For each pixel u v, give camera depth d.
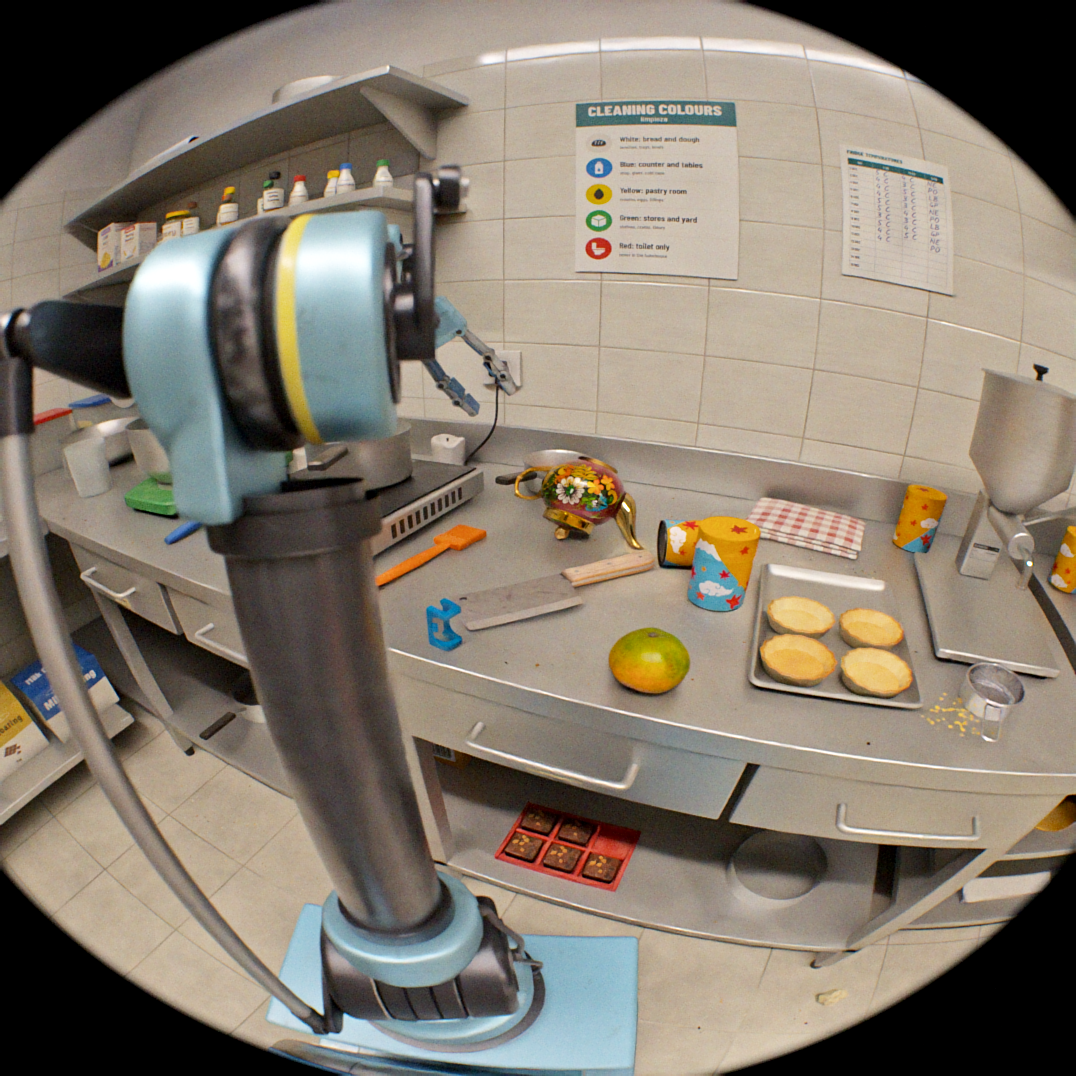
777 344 0.917
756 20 0.540
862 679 0.540
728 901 0.853
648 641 0.537
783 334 0.903
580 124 0.821
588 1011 0.399
